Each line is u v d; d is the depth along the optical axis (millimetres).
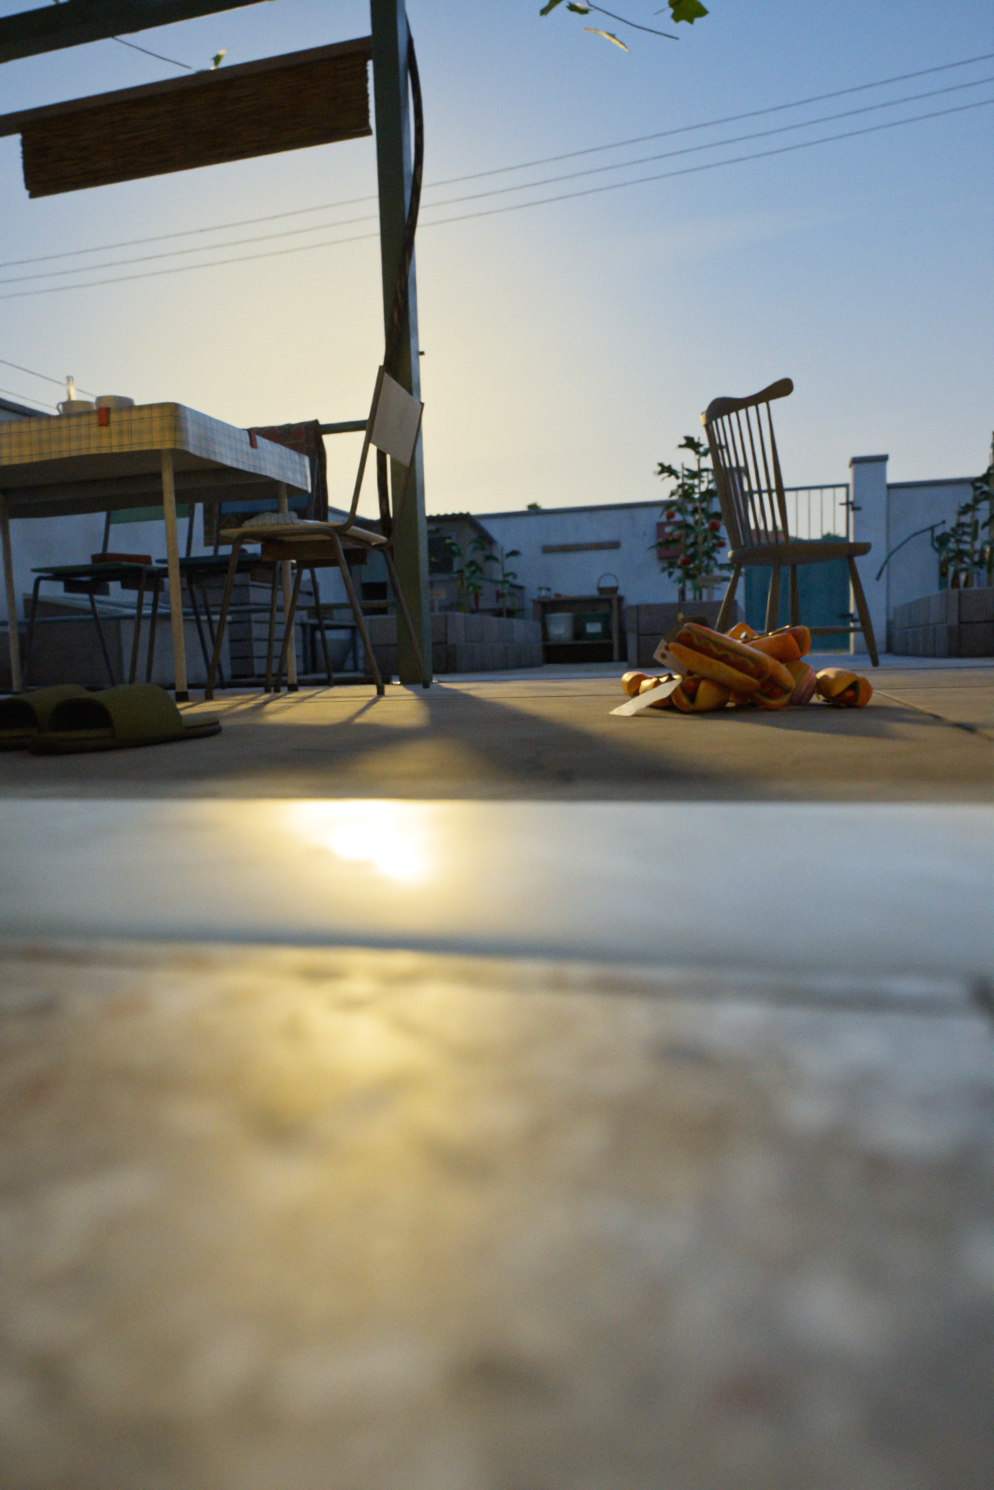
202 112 3755
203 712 1908
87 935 316
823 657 7617
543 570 10274
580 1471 103
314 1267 139
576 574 10188
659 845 413
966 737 881
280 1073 206
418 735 1127
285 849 433
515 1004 242
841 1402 111
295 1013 241
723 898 321
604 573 10112
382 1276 137
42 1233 150
